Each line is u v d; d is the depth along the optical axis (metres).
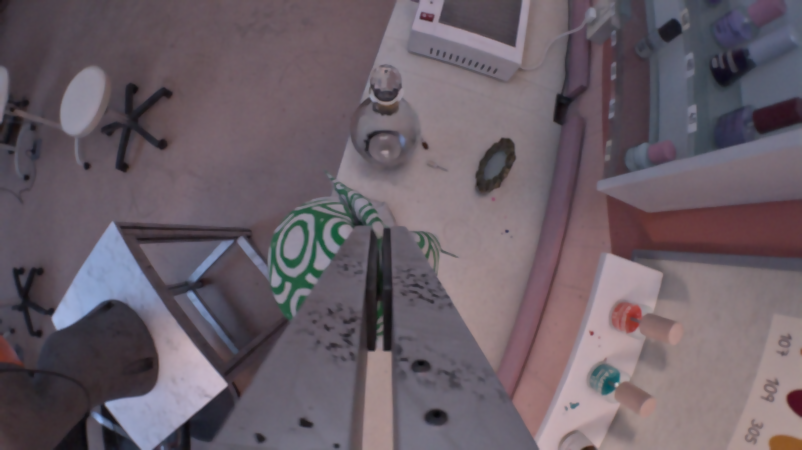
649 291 0.278
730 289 0.184
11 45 1.516
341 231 0.112
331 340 0.051
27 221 1.479
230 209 1.481
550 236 0.572
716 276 0.203
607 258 0.279
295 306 0.125
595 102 0.531
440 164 0.622
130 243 0.625
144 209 1.481
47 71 1.506
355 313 0.059
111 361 0.478
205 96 1.495
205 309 1.332
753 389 0.132
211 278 1.473
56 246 1.475
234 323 1.468
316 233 0.118
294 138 1.489
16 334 1.459
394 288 0.067
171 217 1.480
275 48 1.500
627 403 0.211
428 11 0.541
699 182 0.203
